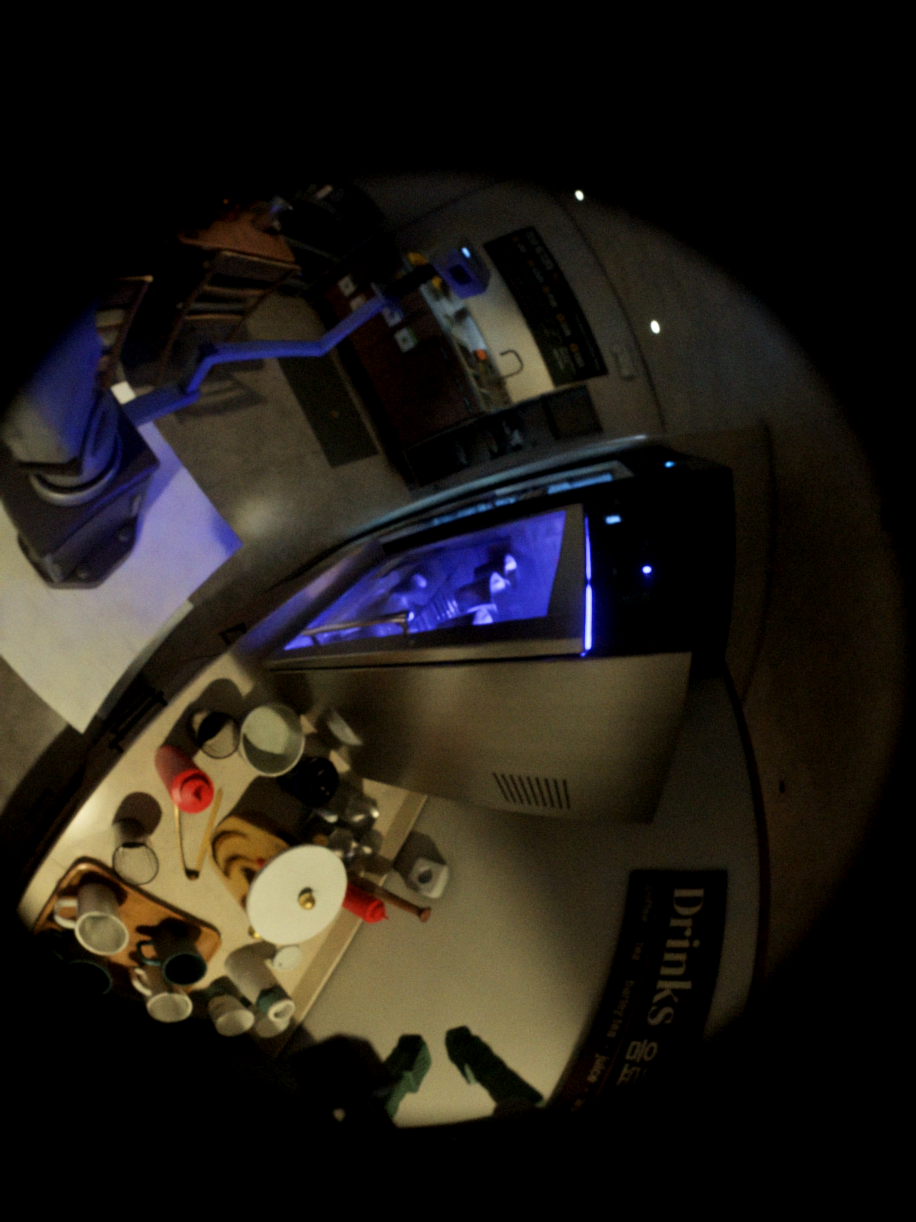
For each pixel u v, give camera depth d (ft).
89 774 1.347
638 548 0.924
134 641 1.286
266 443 4.479
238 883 0.975
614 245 1.971
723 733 1.764
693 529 1.520
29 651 0.739
